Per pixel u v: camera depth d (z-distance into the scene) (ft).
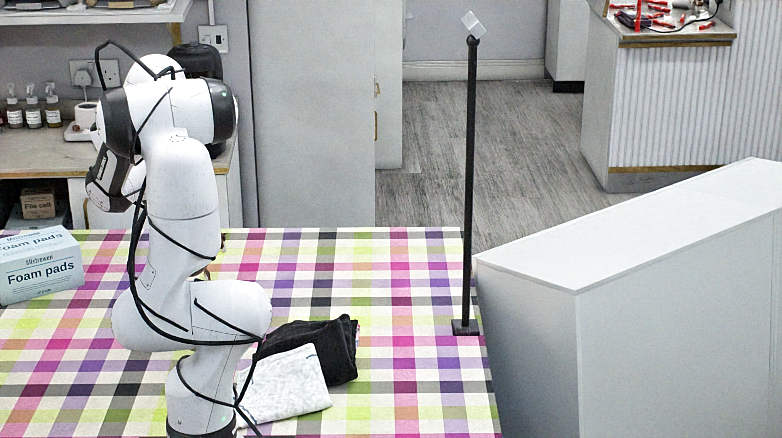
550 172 17.732
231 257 9.407
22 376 7.678
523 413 9.105
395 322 8.358
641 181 16.868
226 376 6.020
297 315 8.465
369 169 11.937
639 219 9.667
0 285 8.551
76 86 11.209
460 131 19.573
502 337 9.073
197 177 5.539
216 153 10.225
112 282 8.988
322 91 11.564
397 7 16.877
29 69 11.145
